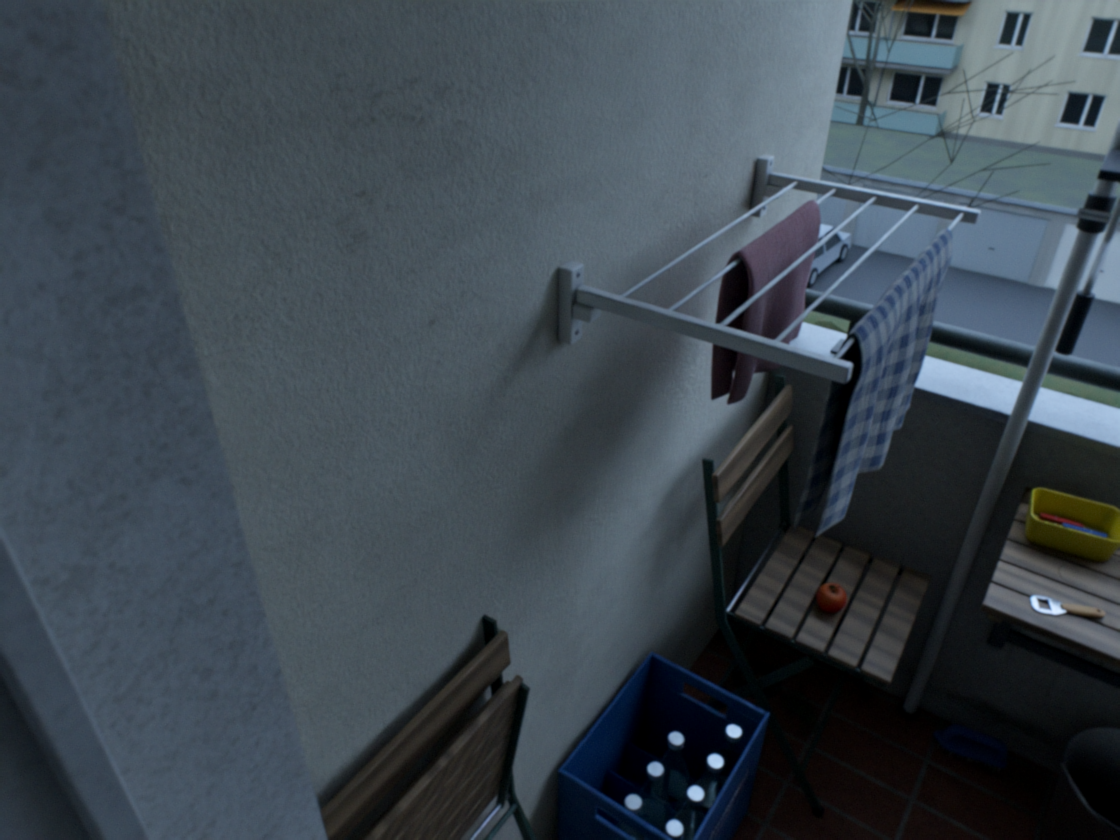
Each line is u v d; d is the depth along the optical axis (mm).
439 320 860
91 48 311
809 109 1560
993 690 1932
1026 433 1618
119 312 353
